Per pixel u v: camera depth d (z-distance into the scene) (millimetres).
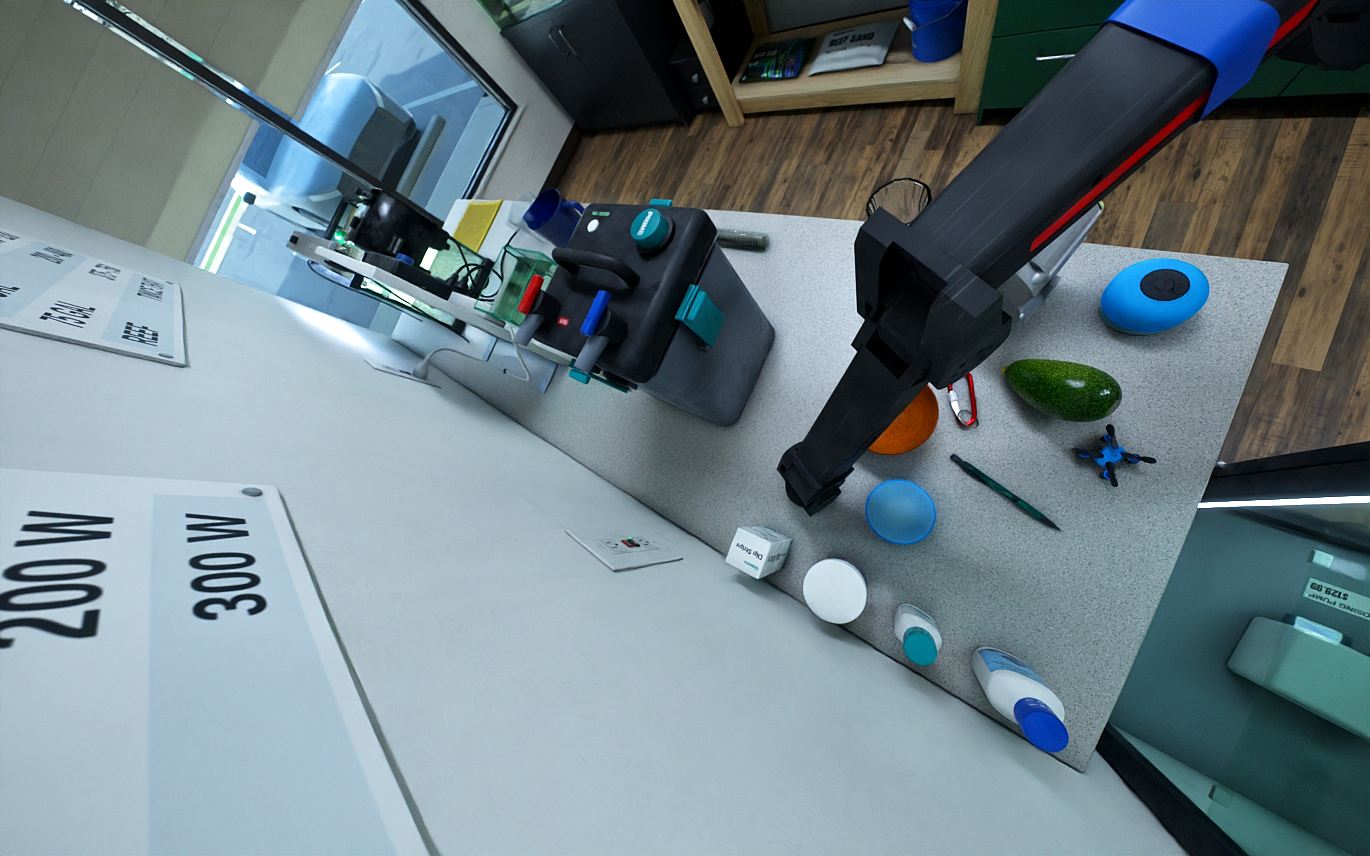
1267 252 988
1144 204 1145
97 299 445
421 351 1306
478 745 165
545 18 1863
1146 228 1130
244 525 217
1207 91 149
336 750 134
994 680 363
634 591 376
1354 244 913
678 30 1953
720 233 753
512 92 2337
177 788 105
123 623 139
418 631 211
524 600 284
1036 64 1166
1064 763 392
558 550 390
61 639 125
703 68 1798
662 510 700
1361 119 952
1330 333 902
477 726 173
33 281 407
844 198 1655
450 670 196
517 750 171
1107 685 387
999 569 455
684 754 209
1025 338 496
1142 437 419
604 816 159
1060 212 170
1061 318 481
